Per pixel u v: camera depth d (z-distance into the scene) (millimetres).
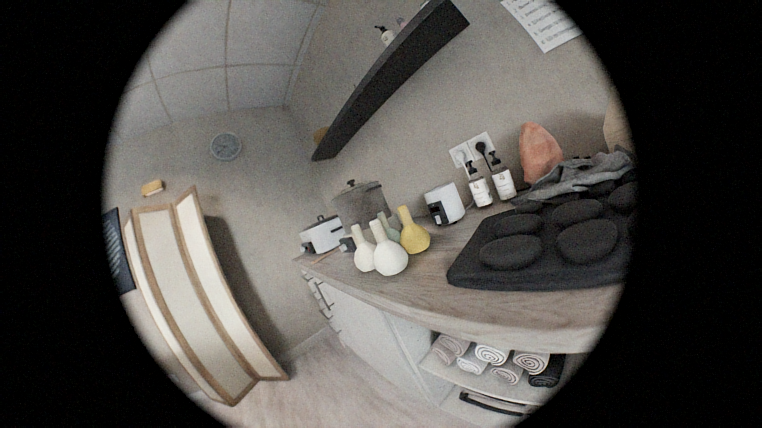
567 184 208
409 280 312
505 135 487
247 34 797
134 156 750
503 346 126
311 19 934
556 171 292
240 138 1436
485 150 551
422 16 366
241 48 878
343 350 1163
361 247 447
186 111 1049
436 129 678
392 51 490
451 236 431
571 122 308
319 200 1770
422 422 424
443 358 378
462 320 164
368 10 663
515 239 193
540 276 144
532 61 327
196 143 1172
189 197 937
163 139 964
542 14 214
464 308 180
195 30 509
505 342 124
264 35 882
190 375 556
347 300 590
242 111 1490
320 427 481
